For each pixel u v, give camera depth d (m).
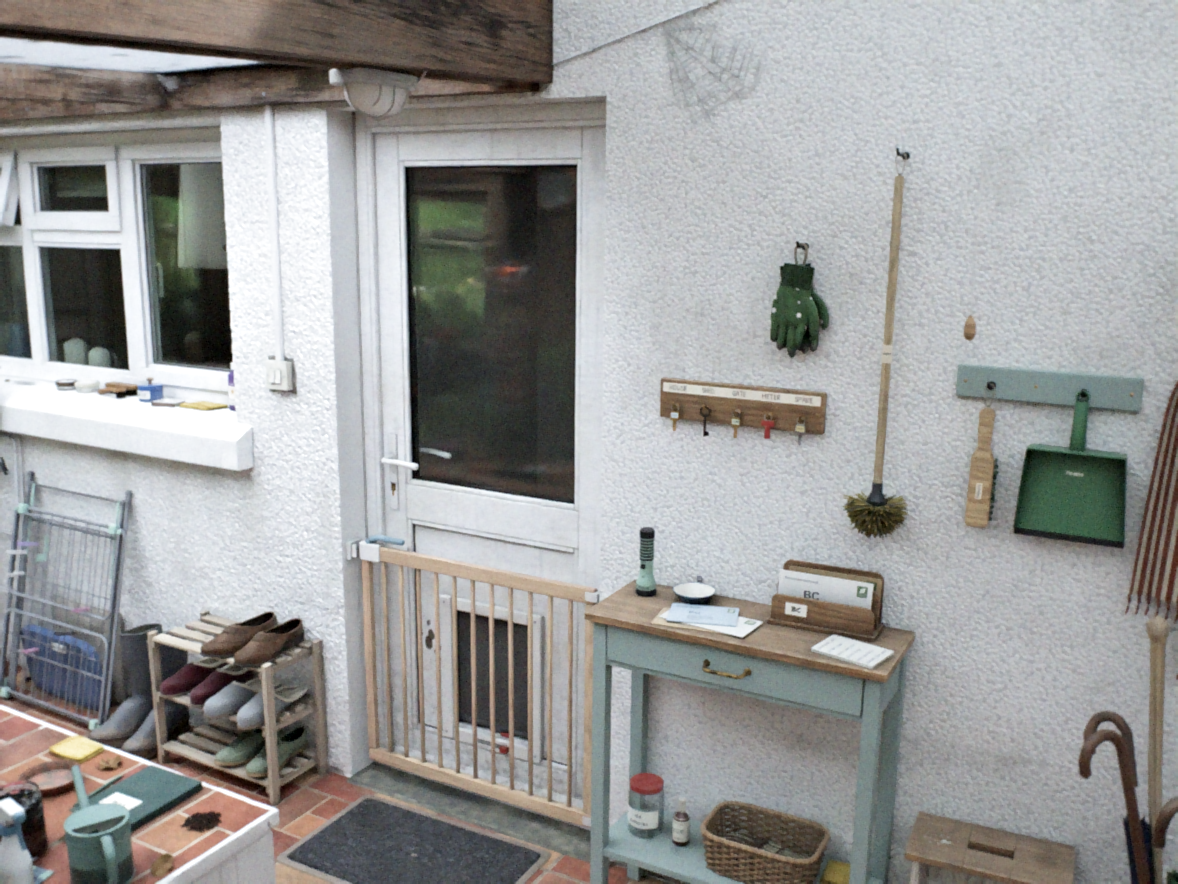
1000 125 2.247
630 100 2.633
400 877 2.985
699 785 2.893
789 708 2.725
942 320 2.376
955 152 2.300
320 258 3.191
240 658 3.232
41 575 4.149
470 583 3.191
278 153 3.193
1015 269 2.285
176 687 3.487
